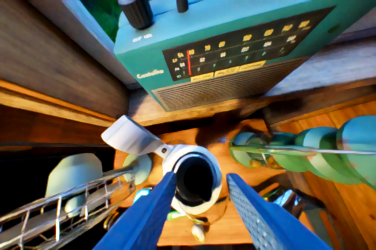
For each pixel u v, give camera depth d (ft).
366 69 0.590
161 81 0.395
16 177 2.855
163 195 0.196
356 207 1.523
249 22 0.236
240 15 0.228
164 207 0.202
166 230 0.989
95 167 0.654
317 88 0.617
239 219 0.922
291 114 1.658
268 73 0.436
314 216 1.768
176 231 0.972
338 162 0.312
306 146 0.386
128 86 0.812
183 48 0.273
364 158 0.249
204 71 0.370
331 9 0.226
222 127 1.231
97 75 0.564
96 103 0.530
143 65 0.311
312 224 1.739
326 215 1.731
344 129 0.287
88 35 0.443
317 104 1.287
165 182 0.241
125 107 0.767
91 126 1.520
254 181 0.997
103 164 4.324
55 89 0.369
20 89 0.299
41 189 3.290
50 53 0.370
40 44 0.345
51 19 0.373
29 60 0.313
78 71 0.463
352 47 0.652
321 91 0.677
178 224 0.988
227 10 0.240
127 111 0.783
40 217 0.444
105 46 0.504
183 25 0.250
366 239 1.461
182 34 0.245
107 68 0.624
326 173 0.348
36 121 0.973
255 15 0.226
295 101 1.557
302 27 0.259
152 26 0.274
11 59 0.277
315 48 0.339
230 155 1.113
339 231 1.779
